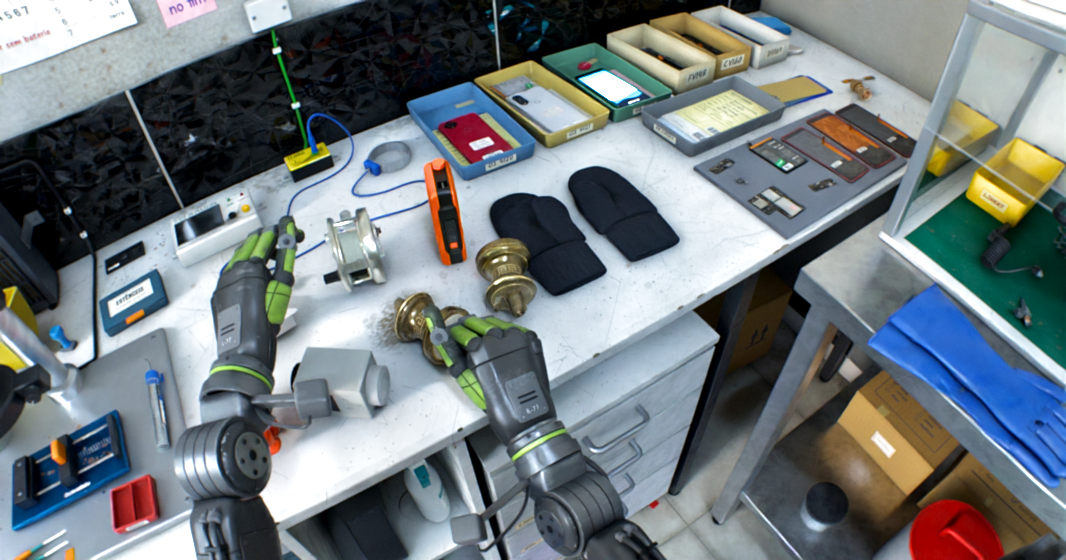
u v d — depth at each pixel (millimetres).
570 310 707
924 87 1042
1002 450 545
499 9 976
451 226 716
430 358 628
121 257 798
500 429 547
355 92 932
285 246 534
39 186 707
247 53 787
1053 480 511
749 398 1583
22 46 600
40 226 739
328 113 930
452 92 1018
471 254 775
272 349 501
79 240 792
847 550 1083
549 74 1041
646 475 1155
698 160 898
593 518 504
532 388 557
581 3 1057
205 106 798
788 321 1738
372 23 871
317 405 424
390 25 890
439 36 950
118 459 549
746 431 1516
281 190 887
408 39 923
